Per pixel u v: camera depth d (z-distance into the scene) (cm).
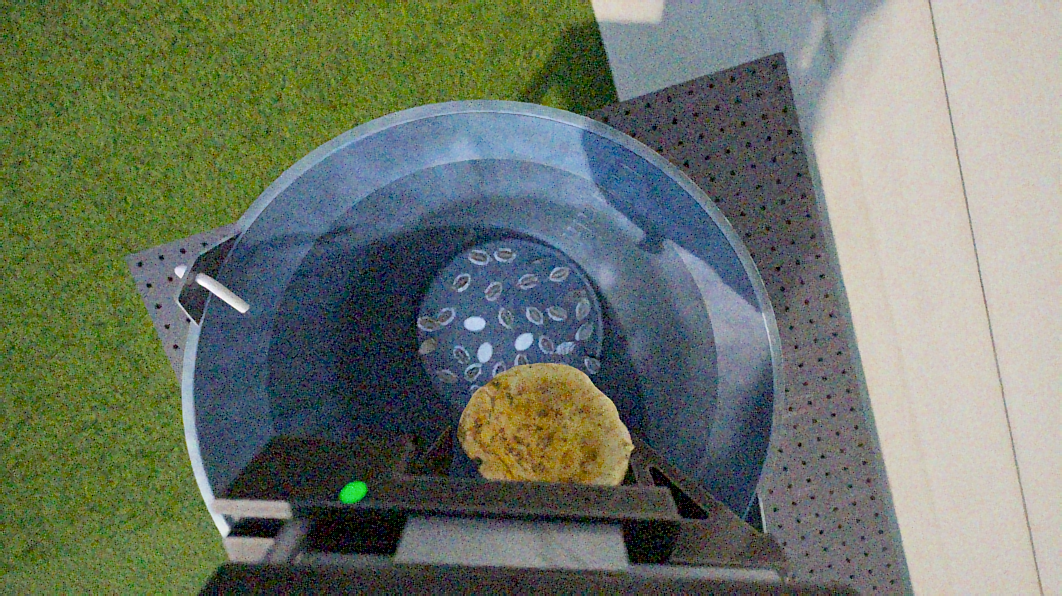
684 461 25.1
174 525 122.8
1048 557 38.6
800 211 42.7
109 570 123.6
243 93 110.1
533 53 111.9
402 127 18.0
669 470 11.1
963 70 32.9
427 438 10.4
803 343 44.3
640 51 89.7
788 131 42.2
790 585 5.8
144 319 115.7
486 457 11.3
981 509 44.2
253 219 17.9
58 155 110.1
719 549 8.8
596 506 6.9
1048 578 39.2
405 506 6.6
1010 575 43.6
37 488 118.8
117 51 107.8
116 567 123.5
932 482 48.9
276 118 111.2
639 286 30.4
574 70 112.8
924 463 49.2
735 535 9.2
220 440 19.9
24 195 110.9
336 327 27.9
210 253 17.1
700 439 24.3
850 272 51.5
